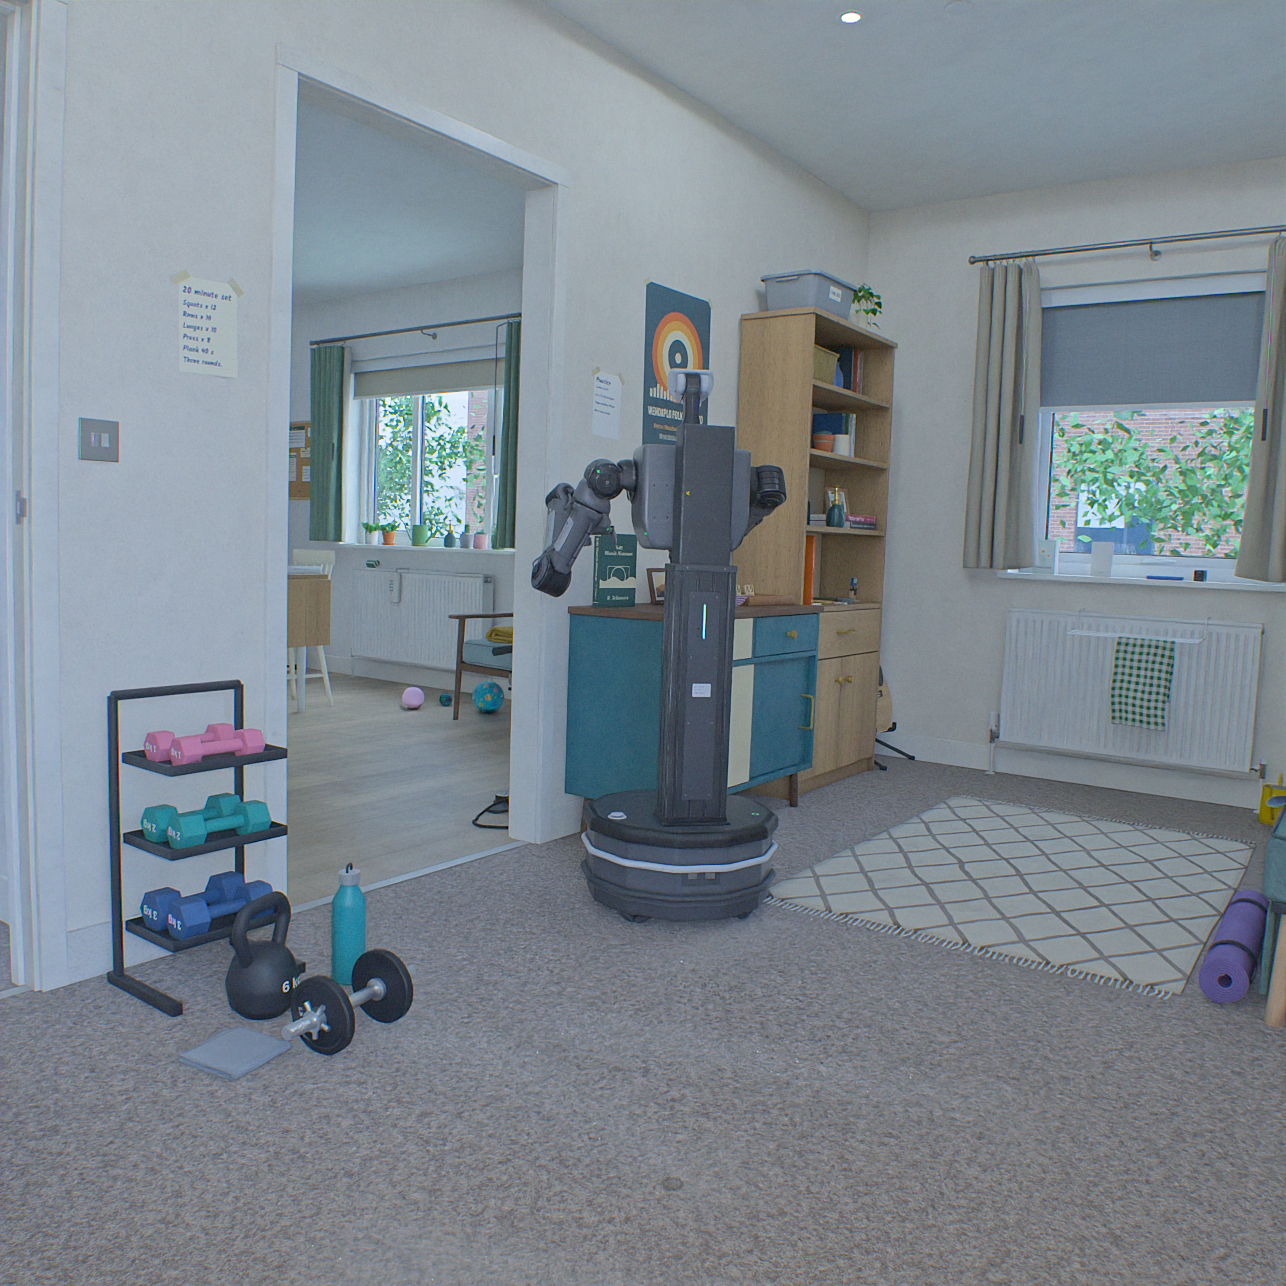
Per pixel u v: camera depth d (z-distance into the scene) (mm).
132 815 2341
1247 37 3150
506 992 2306
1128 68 3422
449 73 2906
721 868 2685
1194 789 4384
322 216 5448
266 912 2319
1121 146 4095
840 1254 1460
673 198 3799
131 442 2273
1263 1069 2025
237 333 2457
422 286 6883
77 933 2240
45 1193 1508
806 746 4071
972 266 4827
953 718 4992
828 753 4414
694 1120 1809
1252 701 4144
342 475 7225
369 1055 1994
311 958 2445
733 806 2964
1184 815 4116
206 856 2500
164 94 2256
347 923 2291
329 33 2581
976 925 2805
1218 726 4216
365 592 7144
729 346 4175
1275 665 4200
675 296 3856
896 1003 2313
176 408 2351
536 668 3419
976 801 4237
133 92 2200
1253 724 4144
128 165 2209
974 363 4848
